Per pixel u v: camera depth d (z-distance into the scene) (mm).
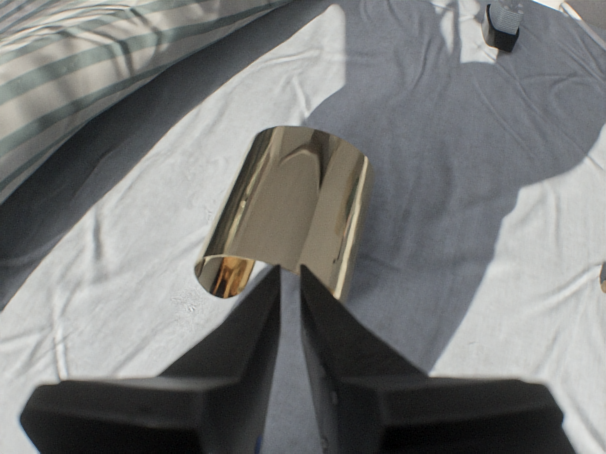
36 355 162
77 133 230
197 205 204
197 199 206
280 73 256
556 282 187
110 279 183
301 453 149
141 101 243
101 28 148
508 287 186
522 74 268
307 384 163
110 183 211
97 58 143
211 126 232
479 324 177
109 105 174
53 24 150
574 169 225
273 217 140
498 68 269
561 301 182
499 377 53
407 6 306
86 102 149
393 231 199
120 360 164
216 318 176
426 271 189
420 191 212
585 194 215
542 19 316
